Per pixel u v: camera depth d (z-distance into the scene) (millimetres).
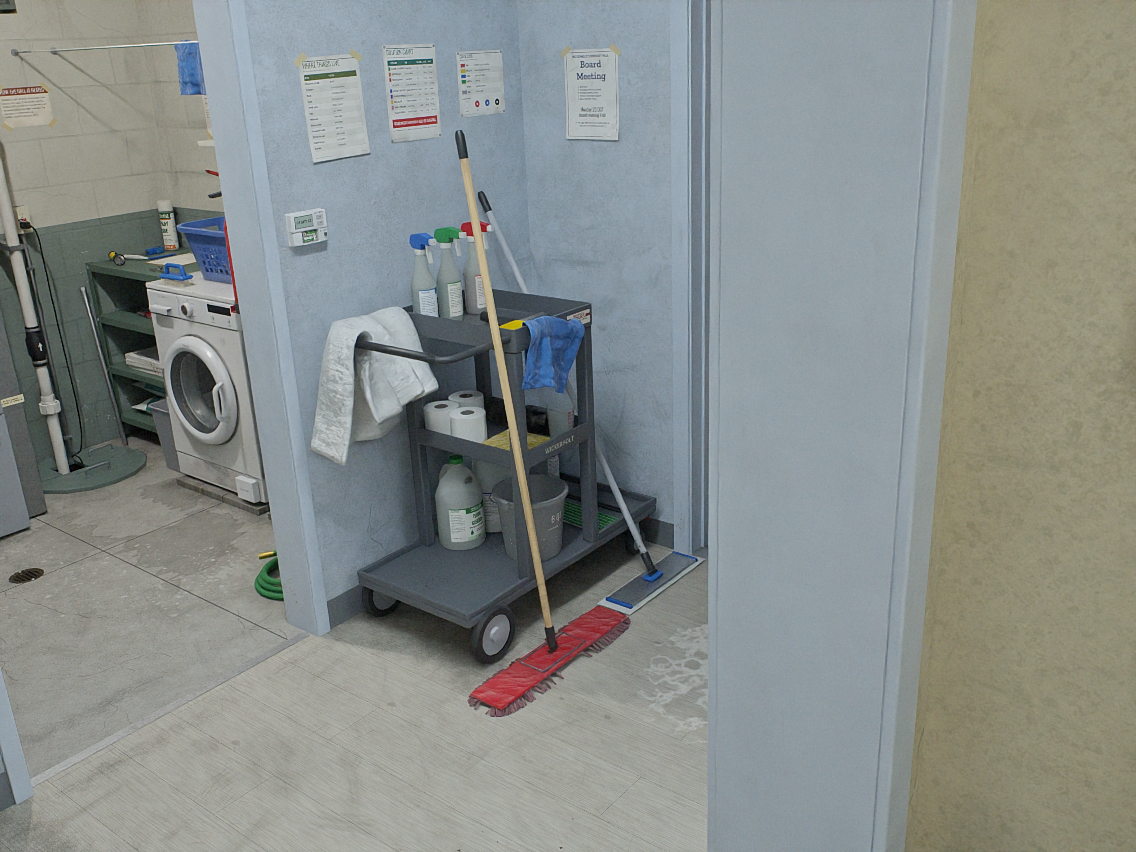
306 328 3106
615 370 3742
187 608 3569
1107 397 729
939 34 630
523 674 3063
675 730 2829
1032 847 870
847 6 657
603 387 3800
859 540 765
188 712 3005
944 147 654
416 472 3429
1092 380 732
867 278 702
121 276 4745
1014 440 778
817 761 850
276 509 3286
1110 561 761
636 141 3404
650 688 3015
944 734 890
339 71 3026
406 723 2911
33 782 2739
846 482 758
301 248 3039
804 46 682
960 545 830
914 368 702
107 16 4778
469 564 3383
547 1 3457
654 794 2595
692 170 3313
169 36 4783
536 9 3493
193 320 4170
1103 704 796
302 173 2993
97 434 5113
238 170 2891
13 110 4539
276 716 2968
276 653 3275
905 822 866
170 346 4268
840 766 837
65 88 4693
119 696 3095
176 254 5034
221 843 2501
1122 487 741
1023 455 778
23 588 3757
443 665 3173
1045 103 698
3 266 4628
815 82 684
